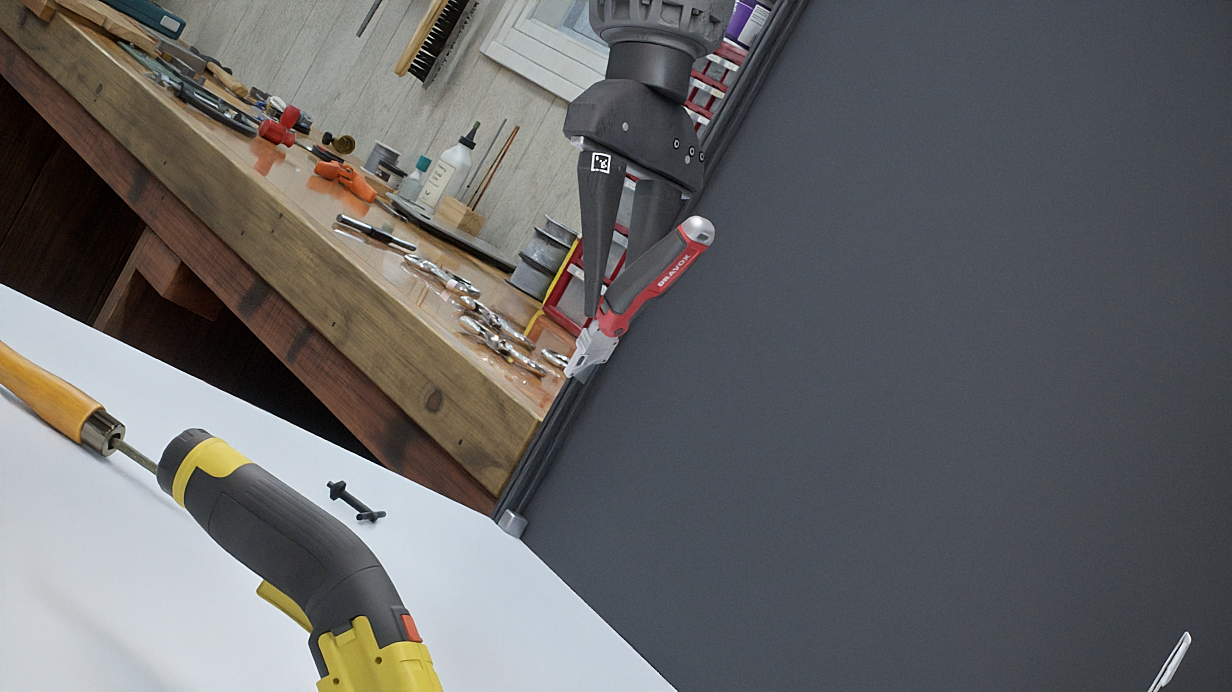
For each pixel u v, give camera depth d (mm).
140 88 4265
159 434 2199
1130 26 2213
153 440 2163
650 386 2593
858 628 2184
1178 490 1945
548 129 4784
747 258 2547
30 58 4868
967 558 2109
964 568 2107
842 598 2217
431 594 2180
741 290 2533
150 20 6228
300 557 1447
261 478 1475
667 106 2018
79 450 1980
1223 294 1990
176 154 4017
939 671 2080
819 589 2248
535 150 4791
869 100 2488
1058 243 2177
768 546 2331
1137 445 2001
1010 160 2275
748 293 2521
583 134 1955
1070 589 1997
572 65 4780
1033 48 2312
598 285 1979
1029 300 2178
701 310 2575
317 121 5617
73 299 5421
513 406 2910
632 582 2479
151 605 1674
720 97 4000
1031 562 2045
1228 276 1993
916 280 2315
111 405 2205
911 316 2300
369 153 5345
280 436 2497
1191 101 2110
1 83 5245
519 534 2669
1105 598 1961
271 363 4162
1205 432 1946
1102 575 1974
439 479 3013
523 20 5018
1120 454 2013
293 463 2402
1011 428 2130
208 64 5410
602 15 2009
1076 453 2054
